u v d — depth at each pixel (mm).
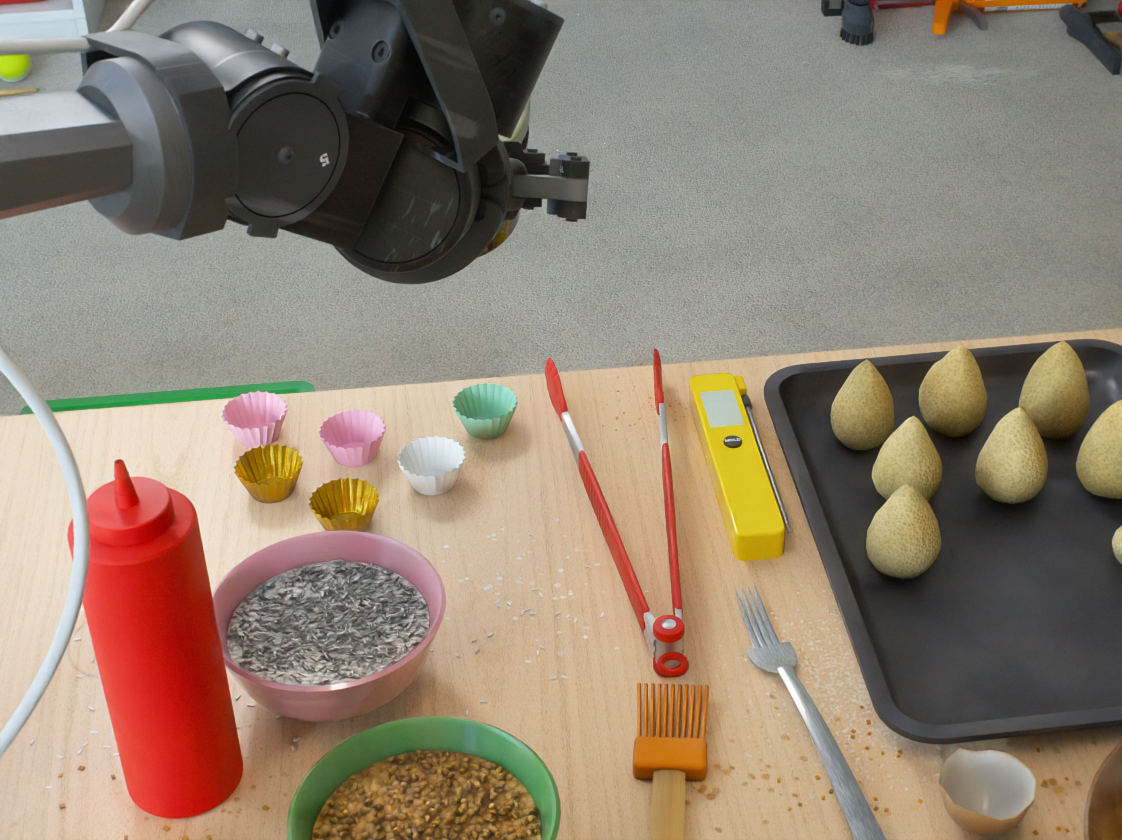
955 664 934
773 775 879
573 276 2682
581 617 973
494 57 641
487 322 2589
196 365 2521
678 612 939
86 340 2580
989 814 852
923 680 926
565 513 1043
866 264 2686
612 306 2613
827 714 910
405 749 843
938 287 2631
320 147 608
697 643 954
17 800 879
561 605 981
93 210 2880
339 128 610
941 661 936
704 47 3301
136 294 2675
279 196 606
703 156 2968
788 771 880
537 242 2763
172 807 860
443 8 622
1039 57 3230
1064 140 2979
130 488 782
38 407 546
